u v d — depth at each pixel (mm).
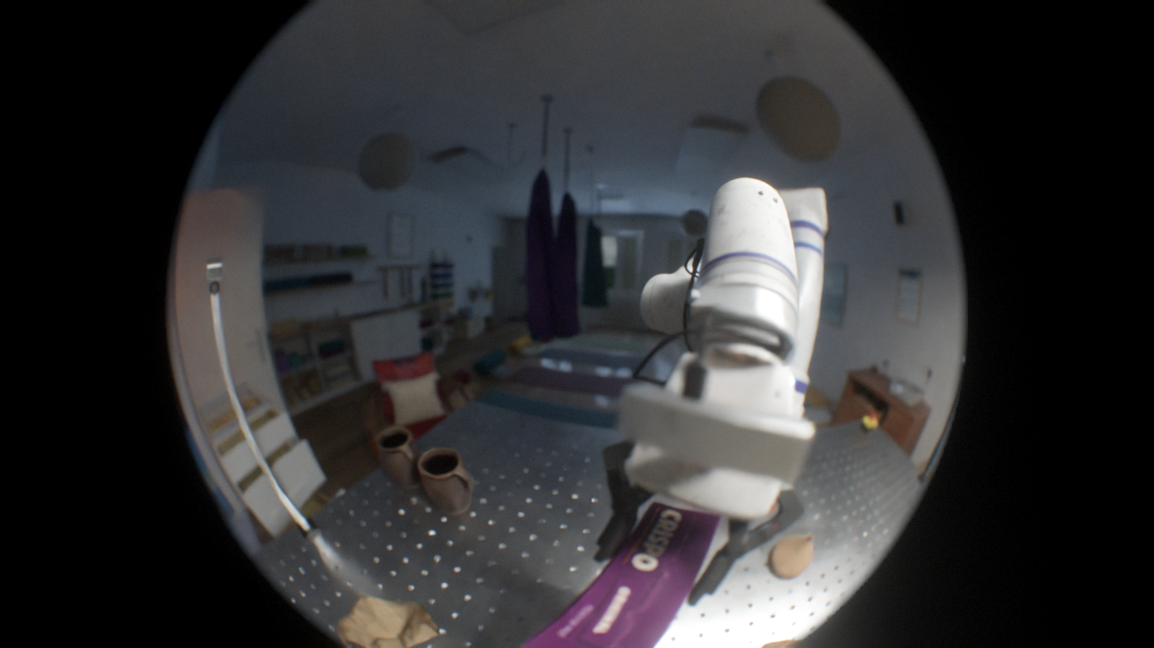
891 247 762
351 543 222
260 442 344
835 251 1743
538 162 3029
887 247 823
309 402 1721
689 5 461
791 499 77
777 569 164
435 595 194
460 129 1986
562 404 2656
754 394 119
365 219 2781
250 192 476
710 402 100
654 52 952
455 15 560
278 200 1325
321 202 1990
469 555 321
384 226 3155
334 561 148
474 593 225
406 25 517
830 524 185
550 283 2043
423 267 4125
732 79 978
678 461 122
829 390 1731
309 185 1726
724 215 195
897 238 650
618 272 6573
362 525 291
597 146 2523
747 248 156
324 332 2283
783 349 112
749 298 138
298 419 1432
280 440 476
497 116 1845
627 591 83
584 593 87
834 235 1722
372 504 360
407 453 439
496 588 247
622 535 124
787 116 595
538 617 193
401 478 432
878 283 1020
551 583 273
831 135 482
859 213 1176
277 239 1453
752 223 166
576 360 4052
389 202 3150
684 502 106
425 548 299
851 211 1310
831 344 1832
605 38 891
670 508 148
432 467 465
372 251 3013
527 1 555
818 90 387
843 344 1596
